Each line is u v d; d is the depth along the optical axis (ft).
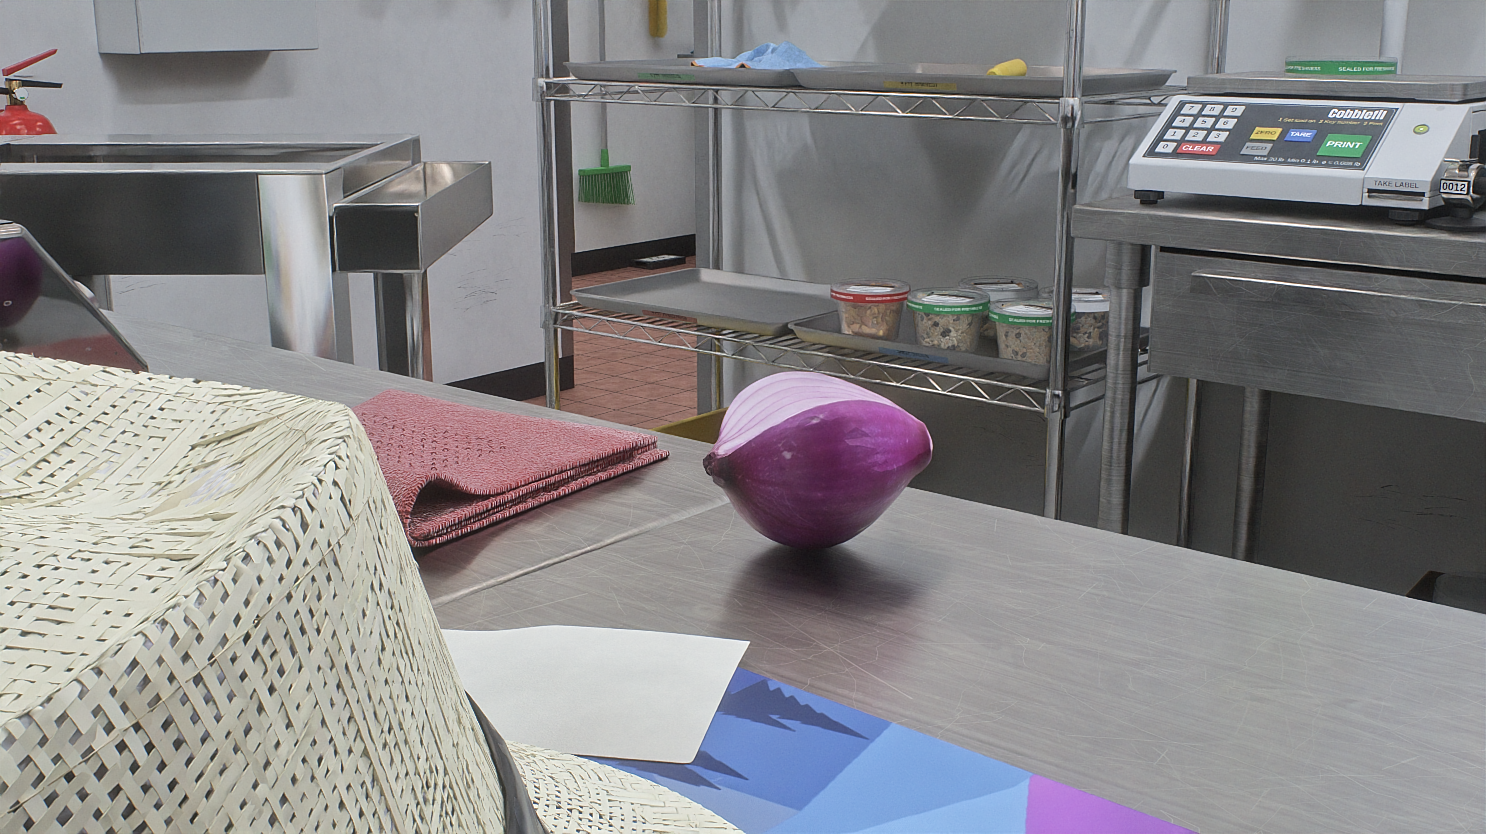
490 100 14.200
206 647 0.608
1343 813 1.282
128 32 11.047
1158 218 6.144
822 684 1.528
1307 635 1.647
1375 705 1.481
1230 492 8.223
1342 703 1.486
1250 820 1.271
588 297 8.828
